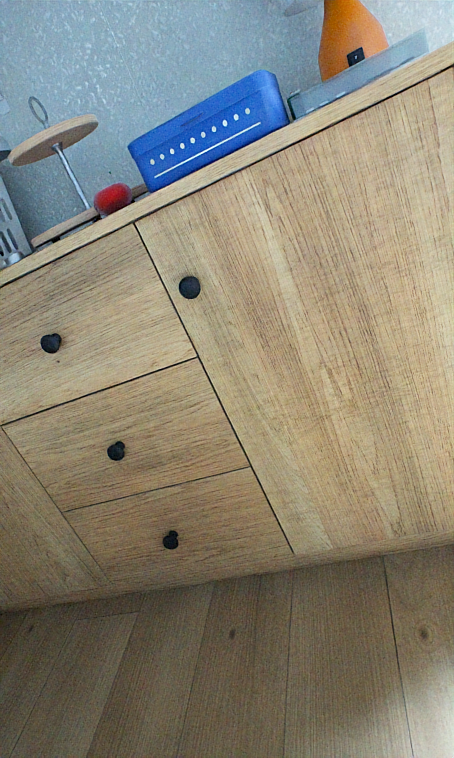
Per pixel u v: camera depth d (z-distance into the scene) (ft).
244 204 2.233
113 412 2.952
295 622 3.068
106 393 2.894
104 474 3.213
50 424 3.096
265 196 2.199
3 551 3.825
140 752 2.778
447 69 1.860
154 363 2.731
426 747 2.230
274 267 2.345
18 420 3.136
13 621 4.294
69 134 2.825
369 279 2.286
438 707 2.341
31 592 4.017
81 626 3.868
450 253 2.164
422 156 2.008
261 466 2.931
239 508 3.126
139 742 2.831
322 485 2.911
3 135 3.671
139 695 3.098
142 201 2.276
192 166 2.265
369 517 2.959
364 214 2.156
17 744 3.184
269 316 2.469
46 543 3.673
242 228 2.287
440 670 2.474
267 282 2.387
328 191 2.139
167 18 3.124
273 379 2.635
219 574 3.619
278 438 2.811
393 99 1.935
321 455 2.810
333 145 2.051
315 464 2.848
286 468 2.902
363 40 2.559
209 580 3.672
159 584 3.809
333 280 2.321
